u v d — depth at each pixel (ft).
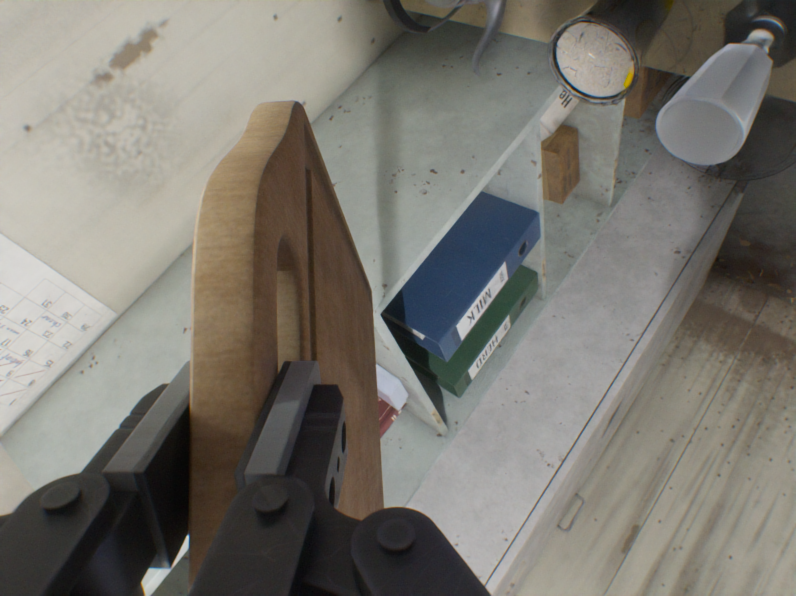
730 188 4.568
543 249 3.620
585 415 3.889
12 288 2.069
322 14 2.637
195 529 0.305
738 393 5.684
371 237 2.380
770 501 5.121
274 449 0.286
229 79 2.404
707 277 6.431
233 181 0.367
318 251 0.576
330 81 2.871
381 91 2.891
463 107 2.673
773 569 4.849
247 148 0.422
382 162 2.607
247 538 0.228
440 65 2.887
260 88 2.552
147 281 2.539
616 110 3.617
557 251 4.353
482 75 2.764
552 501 3.767
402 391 3.140
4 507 2.472
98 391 2.300
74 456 2.158
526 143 2.815
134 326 2.443
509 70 2.735
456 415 3.852
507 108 2.597
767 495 5.151
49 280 2.167
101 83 2.000
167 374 2.259
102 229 2.254
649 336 4.083
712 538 5.078
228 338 0.327
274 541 0.227
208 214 0.350
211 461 0.312
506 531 3.619
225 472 0.311
